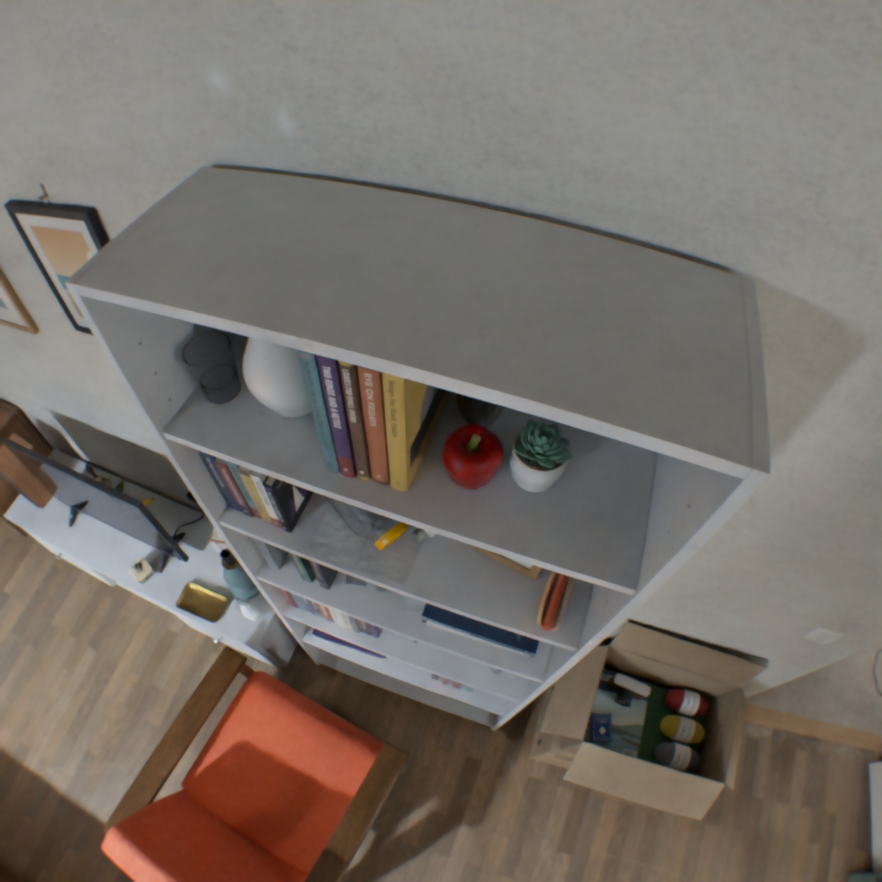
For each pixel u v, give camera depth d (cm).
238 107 65.1
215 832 136.7
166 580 190.5
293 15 52.5
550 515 74.8
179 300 54.3
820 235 51.4
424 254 58.6
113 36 59.6
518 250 59.4
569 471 79.1
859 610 104.8
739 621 128.3
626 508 75.5
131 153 76.9
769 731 196.0
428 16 48.9
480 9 46.7
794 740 192.7
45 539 198.1
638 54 45.0
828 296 56.5
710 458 43.5
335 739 160.4
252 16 53.7
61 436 211.4
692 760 147.0
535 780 190.4
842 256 52.0
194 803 147.0
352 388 61.3
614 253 59.8
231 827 144.9
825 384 66.2
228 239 60.9
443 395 81.8
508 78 52.0
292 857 140.6
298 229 61.8
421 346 50.0
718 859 167.6
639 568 70.1
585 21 44.3
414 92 56.8
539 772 192.2
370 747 160.8
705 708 157.5
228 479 97.2
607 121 52.0
